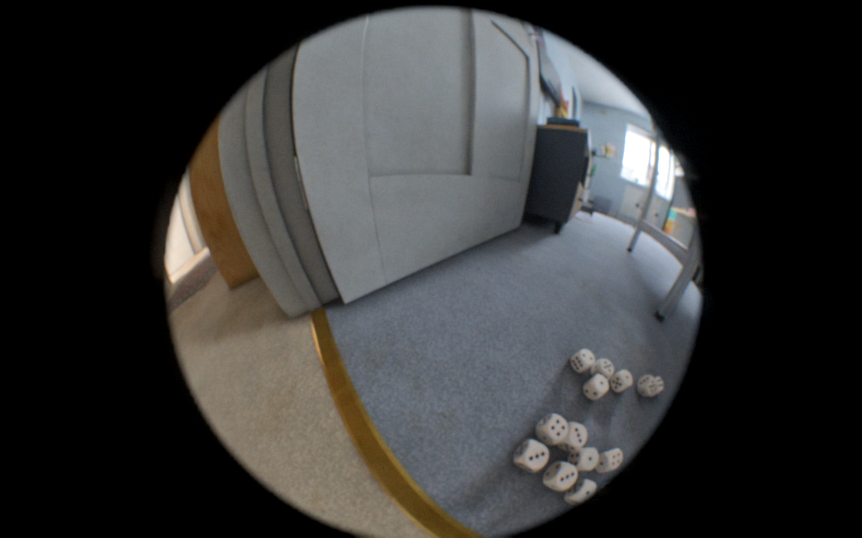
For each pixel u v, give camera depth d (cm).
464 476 10.3
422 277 40.7
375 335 26.3
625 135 124.1
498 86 29.0
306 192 18.2
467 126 31.3
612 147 160.0
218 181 19.6
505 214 61.1
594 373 16.8
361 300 33.4
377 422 15.3
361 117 17.4
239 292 33.1
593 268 45.9
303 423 13.2
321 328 26.2
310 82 9.8
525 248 56.9
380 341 25.3
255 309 28.5
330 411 15.4
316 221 21.0
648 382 10.3
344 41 7.2
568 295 34.4
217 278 39.0
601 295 33.7
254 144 11.1
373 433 13.9
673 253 19.9
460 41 15.6
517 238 65.4
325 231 22.7
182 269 49.4
